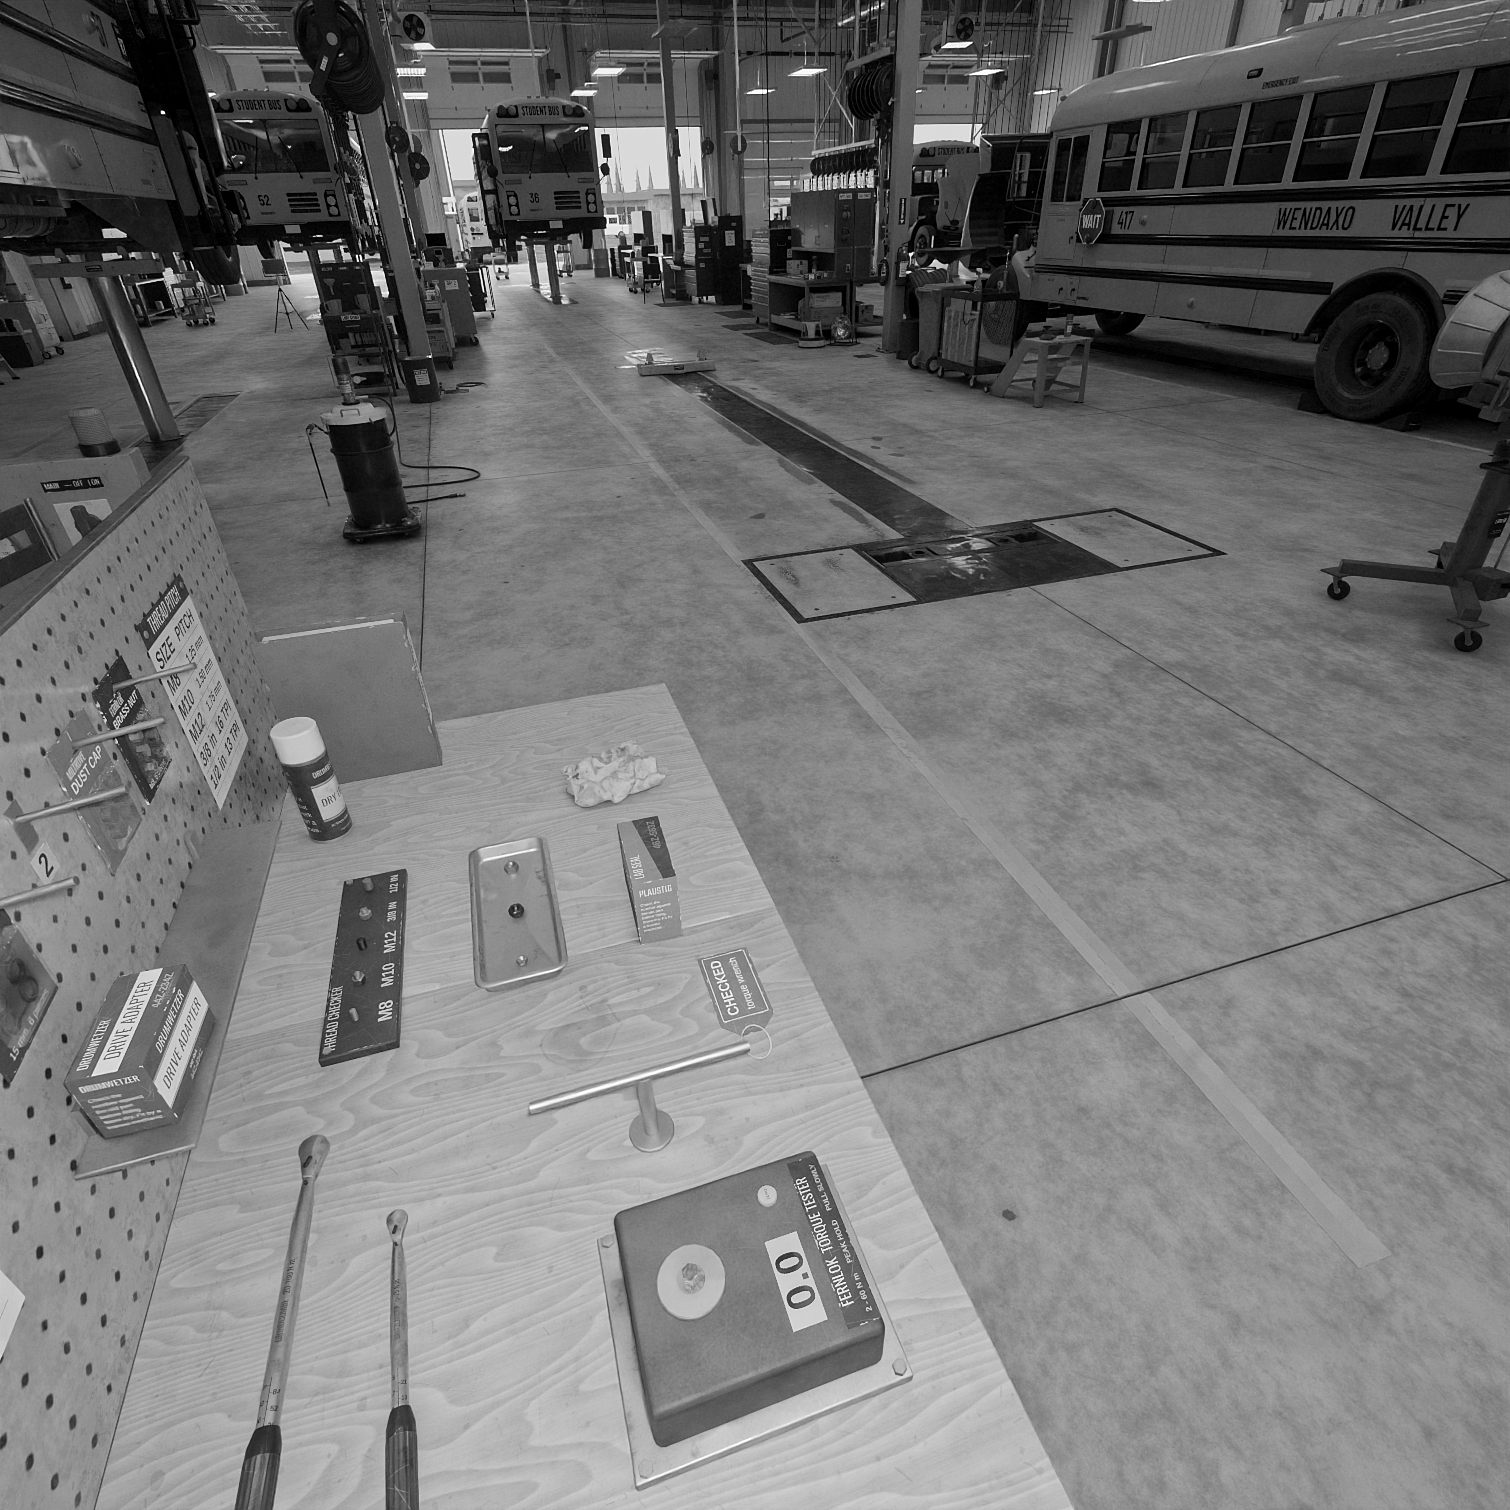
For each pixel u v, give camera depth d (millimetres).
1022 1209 1729
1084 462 6678
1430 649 3777
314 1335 762
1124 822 2795
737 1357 672
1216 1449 1388
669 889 1121
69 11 5017
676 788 1474
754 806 2936
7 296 14139
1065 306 12307
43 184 4240
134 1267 774
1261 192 7937
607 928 1188
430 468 7183
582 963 1134
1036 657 3832
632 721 1676
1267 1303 1568
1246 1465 1369
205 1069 799
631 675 3807
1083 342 8496
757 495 6182
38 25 4501
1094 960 2290
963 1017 2143
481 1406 712
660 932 1156
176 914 983
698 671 3820
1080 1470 1370
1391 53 6691
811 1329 687
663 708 1716
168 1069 747
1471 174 6328
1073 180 13005
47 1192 678
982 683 3640
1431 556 4734
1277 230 7874
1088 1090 1956
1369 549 4857
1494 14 6061
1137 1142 1844
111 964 834
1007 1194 1756
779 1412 692
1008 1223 1706
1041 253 11043
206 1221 853
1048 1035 2089
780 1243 744
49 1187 681
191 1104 767
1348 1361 1486
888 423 8123
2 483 1735
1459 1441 1387
